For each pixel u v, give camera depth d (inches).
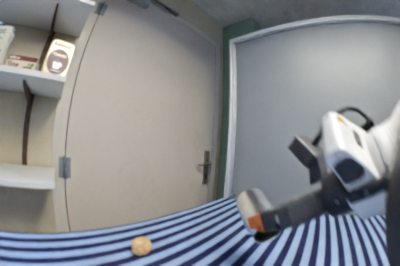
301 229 16.23
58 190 20.49
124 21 28.35
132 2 28.72
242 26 50.06
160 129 36.29
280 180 26.77
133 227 17.26
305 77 24.69
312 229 15.50
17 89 14.00
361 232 10.18
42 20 14.15
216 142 51.62
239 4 42.72
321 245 11.32
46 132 19.53
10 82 11.21
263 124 30.42
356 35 15.73
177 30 39.52
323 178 5.93
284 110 27.58
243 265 11.02
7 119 14.18
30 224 15.47
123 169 29.79
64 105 21.70
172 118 38.77
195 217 22.42
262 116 30.70
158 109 35.86
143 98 33.05
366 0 15.63
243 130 33.40
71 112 22.68
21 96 15.86
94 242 12.19
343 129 4.07
